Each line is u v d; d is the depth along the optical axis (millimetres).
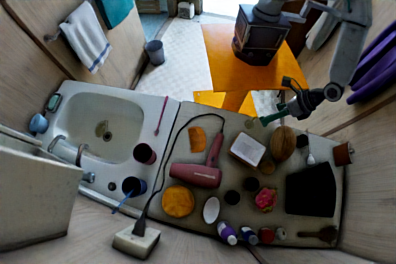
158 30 1939
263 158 592
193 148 602
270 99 1569
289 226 503
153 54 1527
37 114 584
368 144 458
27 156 131
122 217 432
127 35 1200
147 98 680
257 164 536
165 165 581
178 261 268
